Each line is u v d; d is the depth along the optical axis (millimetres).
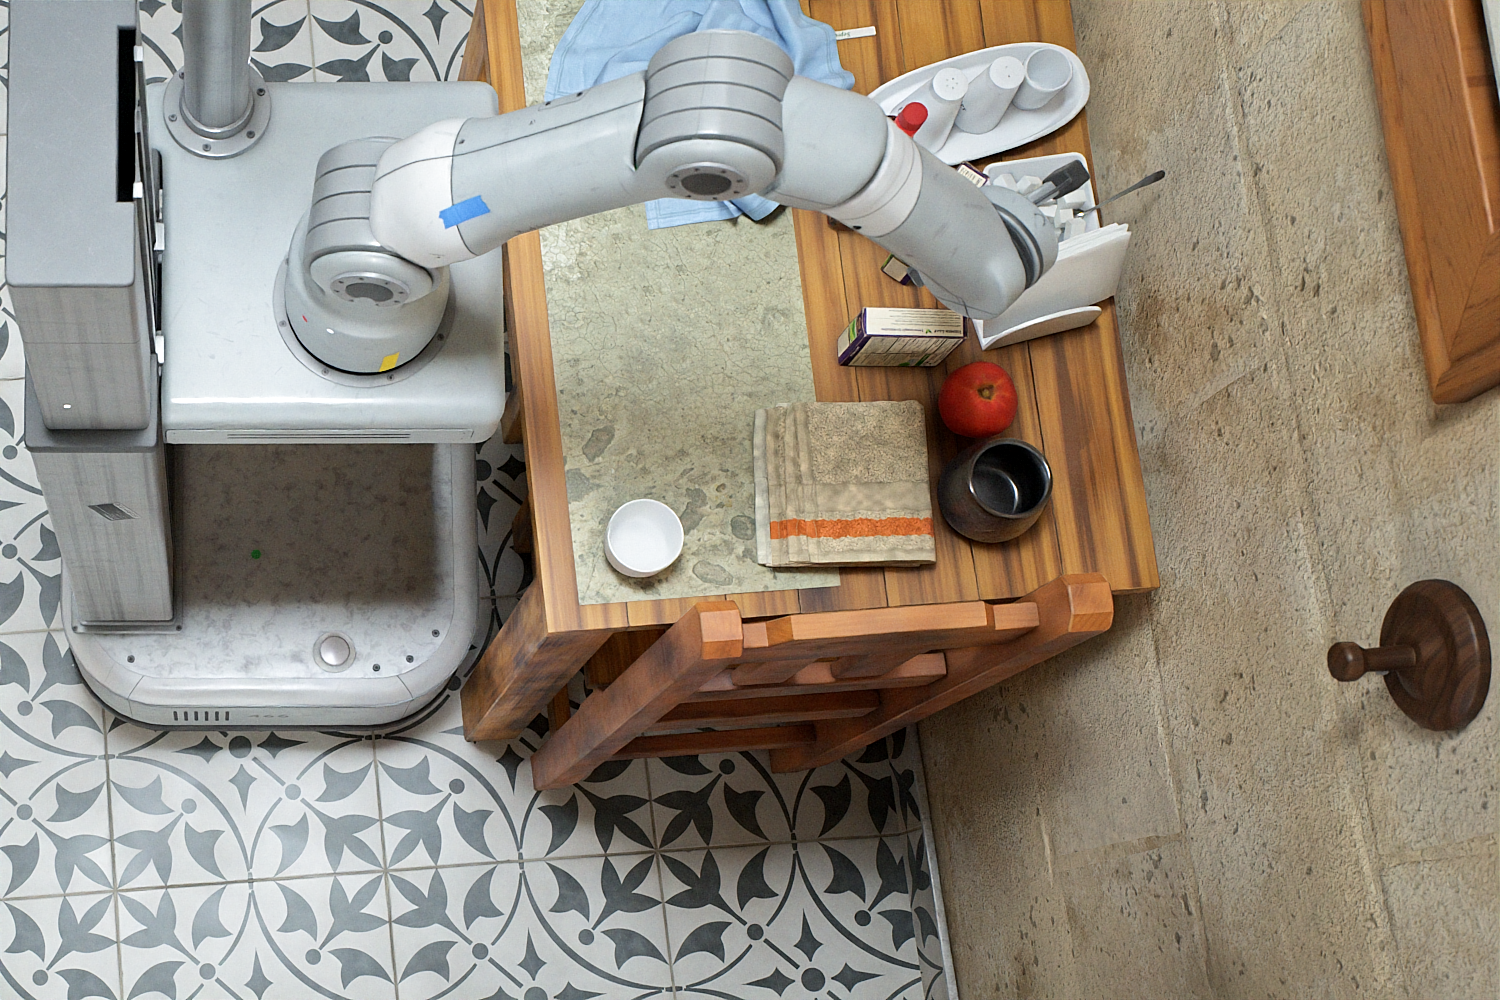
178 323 1689
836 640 1717
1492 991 1439
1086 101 1867
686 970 2496
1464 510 1427
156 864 2523
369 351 1623
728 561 1807
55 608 2586
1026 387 1837
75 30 1387
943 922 2421
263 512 2355
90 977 2497
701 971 2496
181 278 1696
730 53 1269
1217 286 1722
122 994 2492
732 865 2521
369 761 2547
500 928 2506
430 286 1524
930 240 1373
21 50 1385
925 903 2458
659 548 1801
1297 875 1665
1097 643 1981
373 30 2737
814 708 2125
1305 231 1592
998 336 1813
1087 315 1814
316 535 2350
